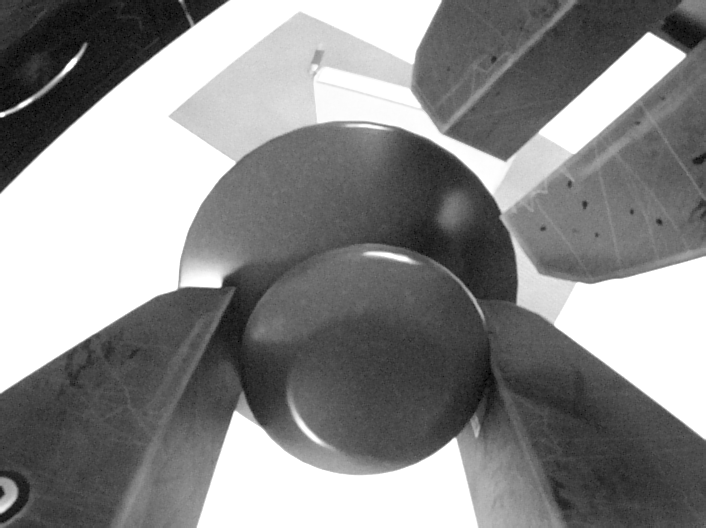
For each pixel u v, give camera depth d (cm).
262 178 9.4
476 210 9.9
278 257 9.3
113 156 50.3
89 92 64.9
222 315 8.2
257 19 60.1
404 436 6.8
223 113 52.5
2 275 43.9
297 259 9.2
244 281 9.4
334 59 56.3
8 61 50.4
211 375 7.6
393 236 9.3
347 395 6.5
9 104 54.1
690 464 5.1
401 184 9.4
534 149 50.8
